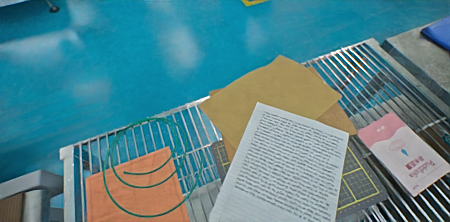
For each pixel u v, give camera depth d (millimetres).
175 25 1858
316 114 480
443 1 1914
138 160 444
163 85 1513
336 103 495
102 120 1378
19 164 1240
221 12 1933
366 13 1860
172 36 1783
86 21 1927
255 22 1844
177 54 1670
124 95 1477
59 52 1725
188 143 1275
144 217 387
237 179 412
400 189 938
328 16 1855
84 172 1203
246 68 1571
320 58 580
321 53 1627
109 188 416
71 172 437
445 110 484
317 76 541
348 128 460
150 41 1760
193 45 1718
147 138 1301
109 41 1776
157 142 1285
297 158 429
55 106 1447
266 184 408
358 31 1742
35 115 1414
